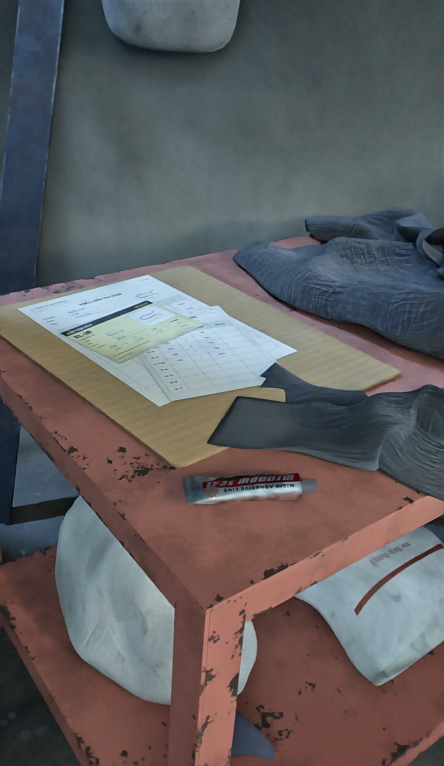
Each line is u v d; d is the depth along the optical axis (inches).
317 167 54.29
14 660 46.45
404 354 34.67
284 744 36.50
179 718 23.73
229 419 28.20
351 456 25.16
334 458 25.47
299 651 41.57
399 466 26.19
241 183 56.22
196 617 20.74
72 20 53.47
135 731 36.69
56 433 27.30
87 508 40.28
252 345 34.07
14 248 54.92
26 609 43.19
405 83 50.20
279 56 51.29
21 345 32.97
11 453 56.73
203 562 21.78
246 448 26.35
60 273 63.80
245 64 52.08
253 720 37.58
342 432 27.35
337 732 37.24
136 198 58.84
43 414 28.39
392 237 47.52
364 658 40.47
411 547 44.01
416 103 50.63
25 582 45.05
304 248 45.36
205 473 25.63
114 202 59.45
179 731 24.02
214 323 36.02
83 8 52.89
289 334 35.43
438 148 51.67
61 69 55.36
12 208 54.62
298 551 22.42
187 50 48.94
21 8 52.89
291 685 39.56
